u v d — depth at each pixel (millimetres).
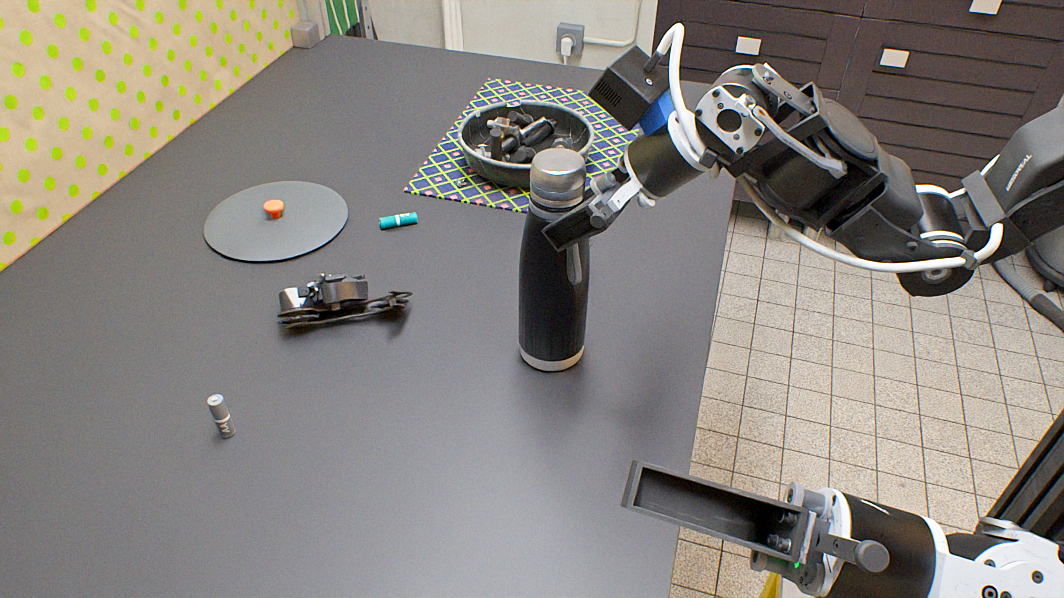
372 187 1095
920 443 1778
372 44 1474
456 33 2566
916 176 2049
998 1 1706
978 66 1831
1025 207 588
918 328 2076
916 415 1842
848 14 1843
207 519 683
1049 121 585
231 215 1022
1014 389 1911
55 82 964
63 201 1011
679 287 938
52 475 716
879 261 636
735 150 591
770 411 1846
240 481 714
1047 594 365
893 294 2183
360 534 675
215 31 1238
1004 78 1830
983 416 1843
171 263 957
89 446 742
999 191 615
